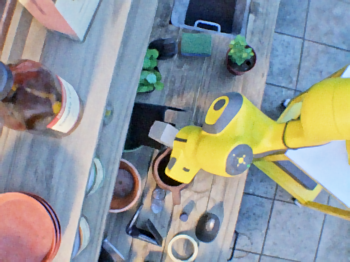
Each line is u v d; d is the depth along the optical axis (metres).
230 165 0.753
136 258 1.193
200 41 1.204
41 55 0.584
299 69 2.091
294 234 2.019
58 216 0.561
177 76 1.232
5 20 0.562
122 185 1.207
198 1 1.350
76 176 0.564
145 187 1.210
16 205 0.531
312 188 1.721
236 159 0.754
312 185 1.722
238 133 0.766
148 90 1.094
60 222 0.560
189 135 0.848
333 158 1.178
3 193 0.569
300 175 1.729
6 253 0.527
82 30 0.555
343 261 1.989
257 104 1.210
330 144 1.182
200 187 1.200
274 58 2.102
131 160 1.219
